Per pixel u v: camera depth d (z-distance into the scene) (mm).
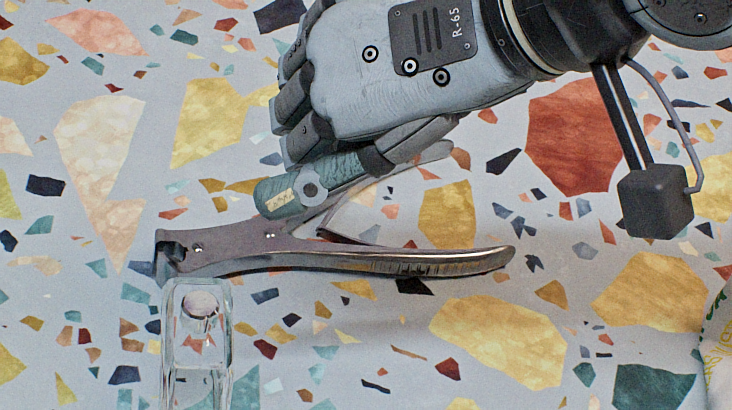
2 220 976
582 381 956
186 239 959
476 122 1090
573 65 725
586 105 1117
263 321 952
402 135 766
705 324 979
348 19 768
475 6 744
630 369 967
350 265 976
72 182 1004
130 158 1024
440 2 750
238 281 970
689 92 1141
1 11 1098
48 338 922
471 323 973
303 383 926
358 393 927
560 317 986
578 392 950
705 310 1006
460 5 745
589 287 1006
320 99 766
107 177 1011
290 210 793
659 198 679
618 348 976
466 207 1037
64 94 1054
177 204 1004
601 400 948
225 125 1055
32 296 941
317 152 792
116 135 1036
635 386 959
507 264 1009
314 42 773
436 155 1055
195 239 960
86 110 1047
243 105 1070
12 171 1003
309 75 772
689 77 1152
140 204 1000
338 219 1014
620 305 999
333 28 770
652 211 684
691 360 978
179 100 1065
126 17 1111
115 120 1045
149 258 972
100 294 949
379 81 755
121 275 960
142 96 1062
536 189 1056
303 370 933
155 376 915
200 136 1046
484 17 734
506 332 972
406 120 761
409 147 770
